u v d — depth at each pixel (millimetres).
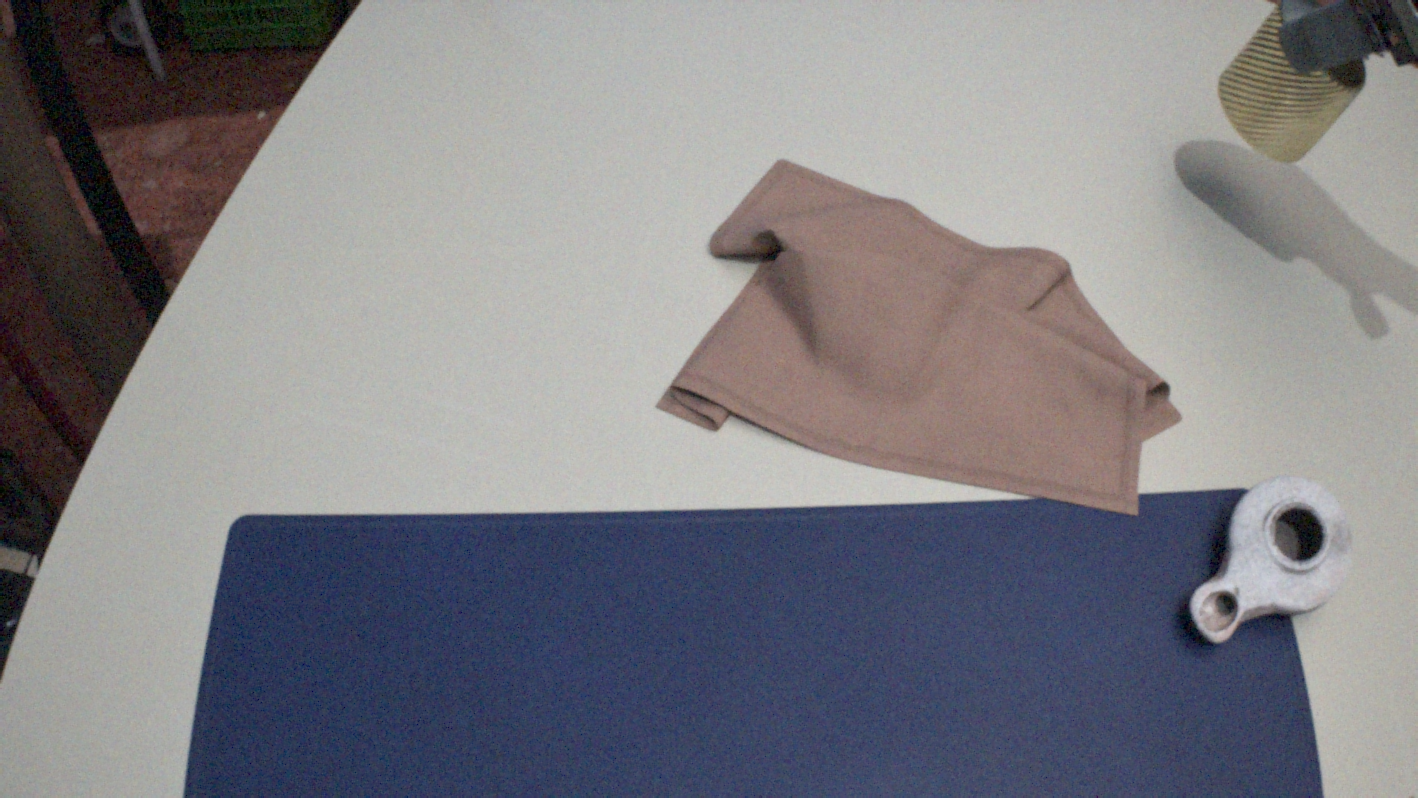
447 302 546
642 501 474
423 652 430
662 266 558
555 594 446
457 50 682
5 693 410
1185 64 680
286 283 558
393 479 482
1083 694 414
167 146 1836
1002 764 398
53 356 1540
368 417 503
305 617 439
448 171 607
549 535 463
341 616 440
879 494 475
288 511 472
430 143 624
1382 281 557
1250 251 567
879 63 666
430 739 408
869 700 416
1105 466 477
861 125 627
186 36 2084
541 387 512
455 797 393
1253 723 400
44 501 645
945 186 595
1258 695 407
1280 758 388
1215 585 418
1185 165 611
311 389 514
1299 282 553
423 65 673
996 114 636
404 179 605
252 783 393
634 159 610
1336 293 549
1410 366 516
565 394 510
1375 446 484
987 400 498
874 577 449
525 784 397
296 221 587
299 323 540
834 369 509
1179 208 587
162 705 413
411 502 475
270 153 625
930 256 560
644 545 460
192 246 1675
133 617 438
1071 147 618
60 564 453
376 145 625
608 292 548
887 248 553
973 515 466
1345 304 544
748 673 424
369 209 590
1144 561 449
